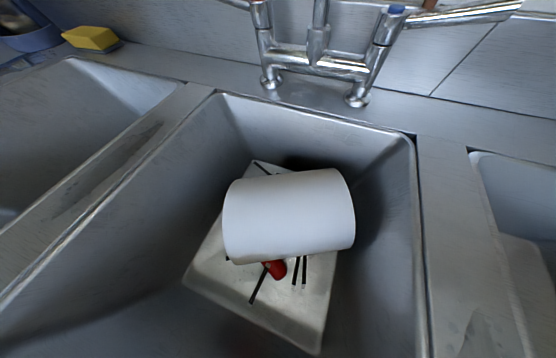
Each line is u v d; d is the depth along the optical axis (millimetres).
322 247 223
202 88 260
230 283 312
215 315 261
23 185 319
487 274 123
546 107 202
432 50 192
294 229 205
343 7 186
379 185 240
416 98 239
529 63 173
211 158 291
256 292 291
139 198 188
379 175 252
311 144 292
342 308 233
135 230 196
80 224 147
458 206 151
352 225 211
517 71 182
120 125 437
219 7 233
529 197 217
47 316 142
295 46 203
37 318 137
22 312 127
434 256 130
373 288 172
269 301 297
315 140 277
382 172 244
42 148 327
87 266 160
